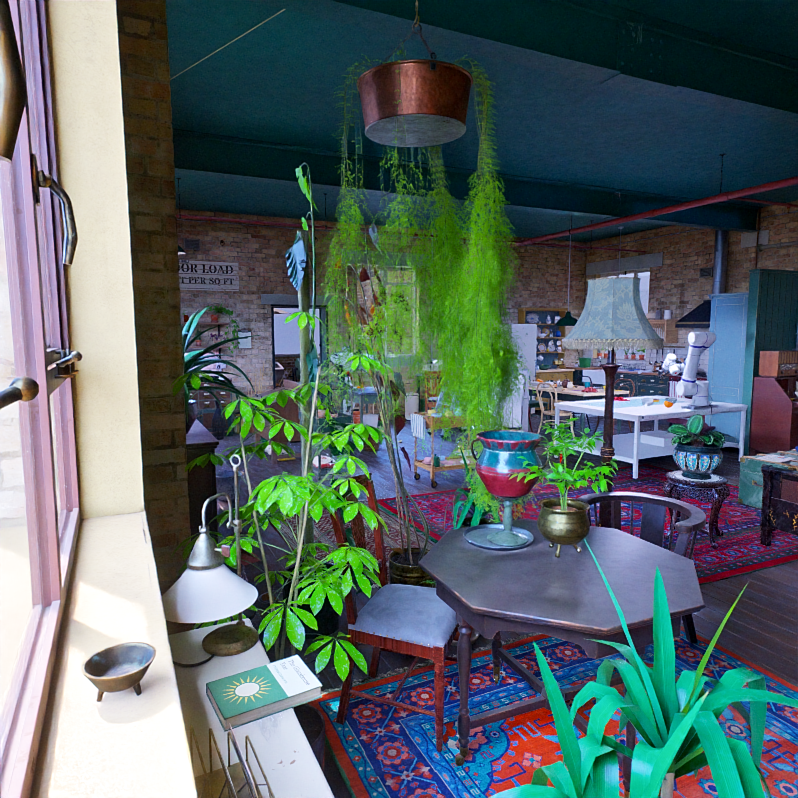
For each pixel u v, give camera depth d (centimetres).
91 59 128.7
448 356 340.6
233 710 114.9
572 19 351.7
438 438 917.5
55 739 62.6
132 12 236.0
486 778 216.9
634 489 613.2
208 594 129.0
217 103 500.9
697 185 787.3
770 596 367.5
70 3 126.2
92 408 135.0
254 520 204.3
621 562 230.2
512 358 327.0
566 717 121.2
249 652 140.5
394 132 282.5
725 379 805.3
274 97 488.1
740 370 784.9
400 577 340.6
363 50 407.9
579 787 117.5
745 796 109.5
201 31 382.9
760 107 420.7
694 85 398.7
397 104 260.8
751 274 762.6
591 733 123.3
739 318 783.4
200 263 939.2
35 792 55.5
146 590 98.3
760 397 761.8
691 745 130.1
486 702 260.7
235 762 104.8
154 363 251.4
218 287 954.3
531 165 687.1
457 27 320.5
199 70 438.8
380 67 259.5
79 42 127.5
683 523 275.6
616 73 363.0
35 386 36.2
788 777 218.4
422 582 339.7
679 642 311.1
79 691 70.8
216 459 206.3
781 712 255.1
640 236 1140.3
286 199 855.5
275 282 993.0
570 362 1281.7
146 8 237.9
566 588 206.9
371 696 240.7
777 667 290.2
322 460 592.2
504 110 517.9
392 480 656.1
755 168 708.9
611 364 366.8
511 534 251.1
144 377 250.5
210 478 320.5
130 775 57.4
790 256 894.5
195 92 478.4
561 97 490.5
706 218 889.7
